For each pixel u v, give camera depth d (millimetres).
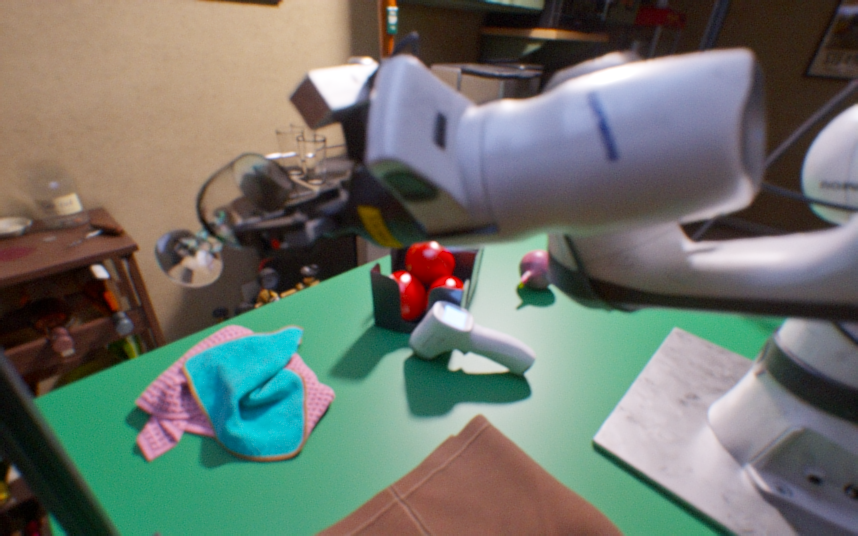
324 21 1376
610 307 301
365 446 465
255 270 1562
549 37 1716
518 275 820
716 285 232
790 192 286
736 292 224
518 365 555
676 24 2475
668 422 507
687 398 544
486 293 756
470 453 453
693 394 551
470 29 1884
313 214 292
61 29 940
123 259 997
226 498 406
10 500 999
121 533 374
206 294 1456
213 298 1482
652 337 669
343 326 650
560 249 315
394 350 608
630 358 621
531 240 966
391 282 593
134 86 1078
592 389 561
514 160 216
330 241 1129
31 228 996
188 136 1216
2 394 210
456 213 232
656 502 427
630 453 466
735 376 586
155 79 1104
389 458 454
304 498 410
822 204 279
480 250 678
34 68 934
